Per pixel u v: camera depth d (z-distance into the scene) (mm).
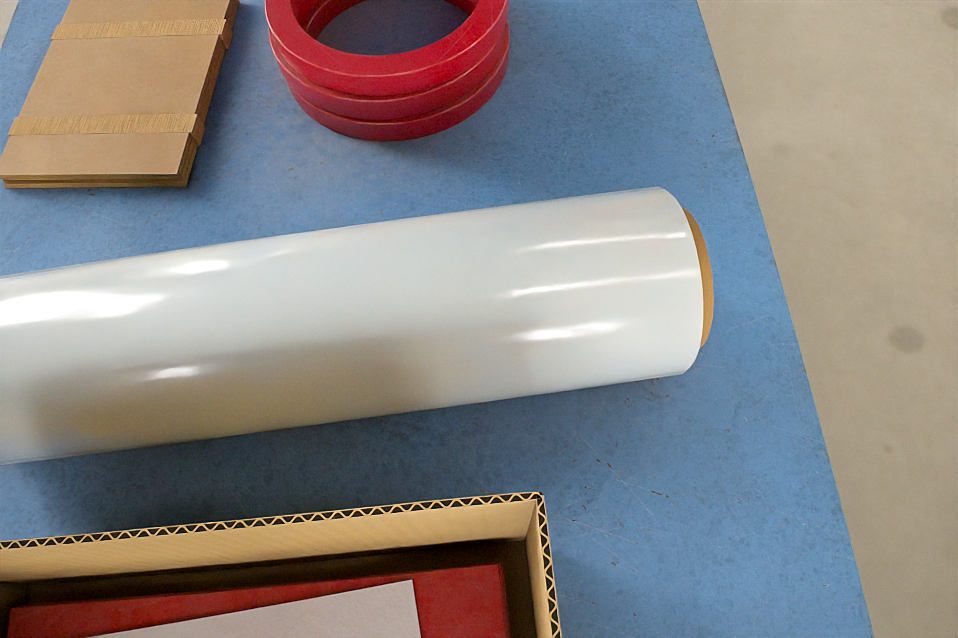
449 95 483
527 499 253
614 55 533
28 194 493
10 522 391
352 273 331
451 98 487
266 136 508
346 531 281
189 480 400
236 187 489
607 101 513
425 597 332
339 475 399
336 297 327
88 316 325
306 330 325
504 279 329
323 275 331
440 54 457
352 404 346
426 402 355
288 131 509
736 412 408
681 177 482
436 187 483
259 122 514
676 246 333
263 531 260
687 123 502
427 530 302
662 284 331
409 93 469
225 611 331
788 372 418
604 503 388
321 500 393
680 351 347
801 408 408
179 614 331
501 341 332
